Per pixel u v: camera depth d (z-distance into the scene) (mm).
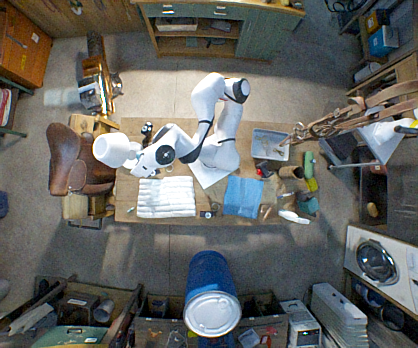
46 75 1965
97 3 1533
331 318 1426
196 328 1104
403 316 1568
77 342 980
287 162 1179
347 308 1355
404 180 1295
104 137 778
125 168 1126
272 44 1714
